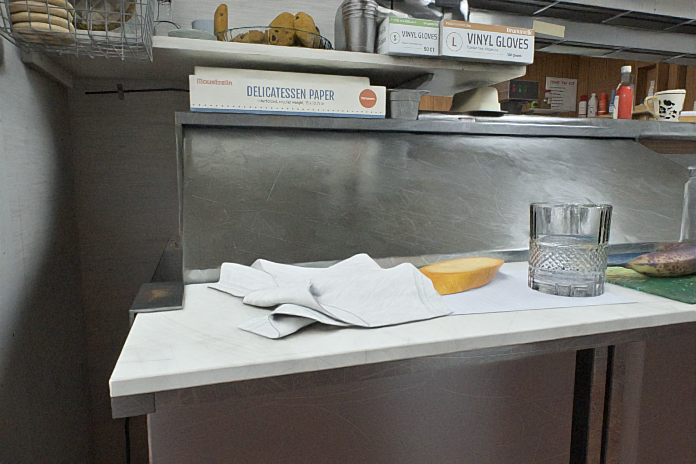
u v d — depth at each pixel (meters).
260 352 0.336
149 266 1.254
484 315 0.424
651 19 1.711
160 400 0.333
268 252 0.598
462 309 0.440
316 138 0.934
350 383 0.542
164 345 0.350
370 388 0.551
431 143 1.000
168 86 1.214
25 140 0.849
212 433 0.500
